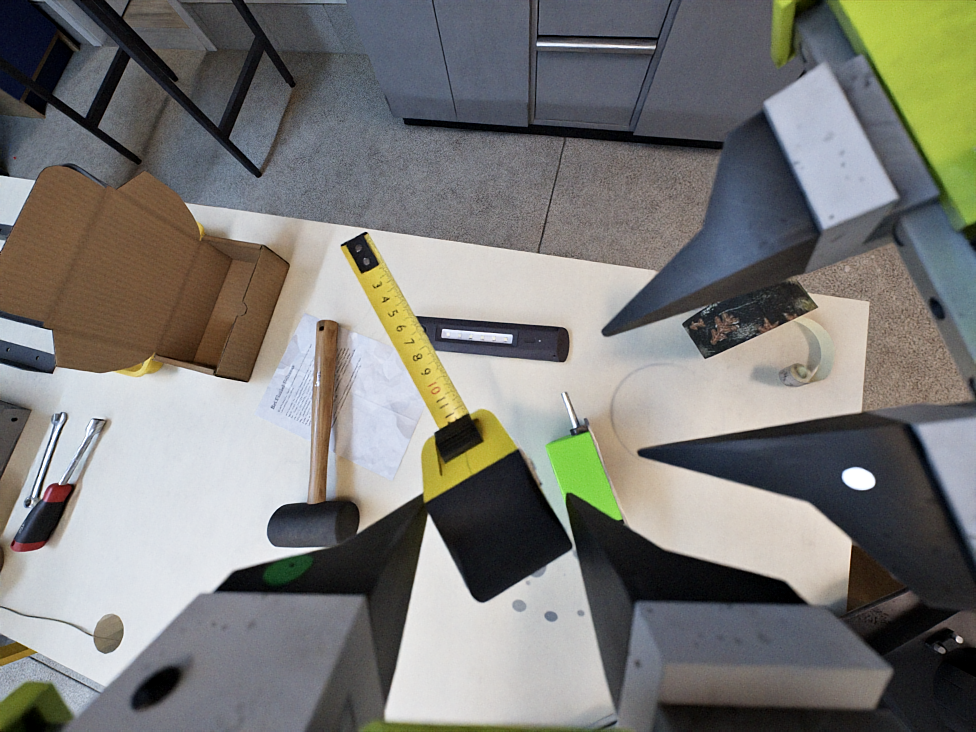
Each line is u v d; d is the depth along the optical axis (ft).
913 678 0.957
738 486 1.229
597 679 1.182
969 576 0.197
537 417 1.381
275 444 1.529
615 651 0.243
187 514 1.528
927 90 0.223
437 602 1.305
